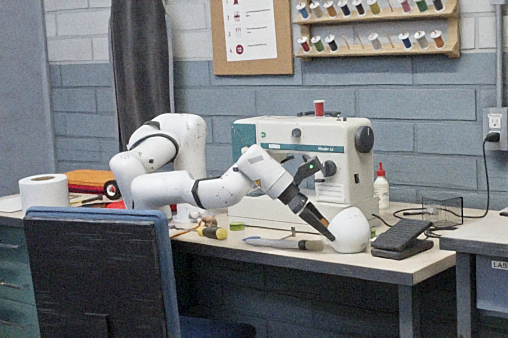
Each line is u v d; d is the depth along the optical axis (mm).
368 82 2876
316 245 2291
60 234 2409
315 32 2973
